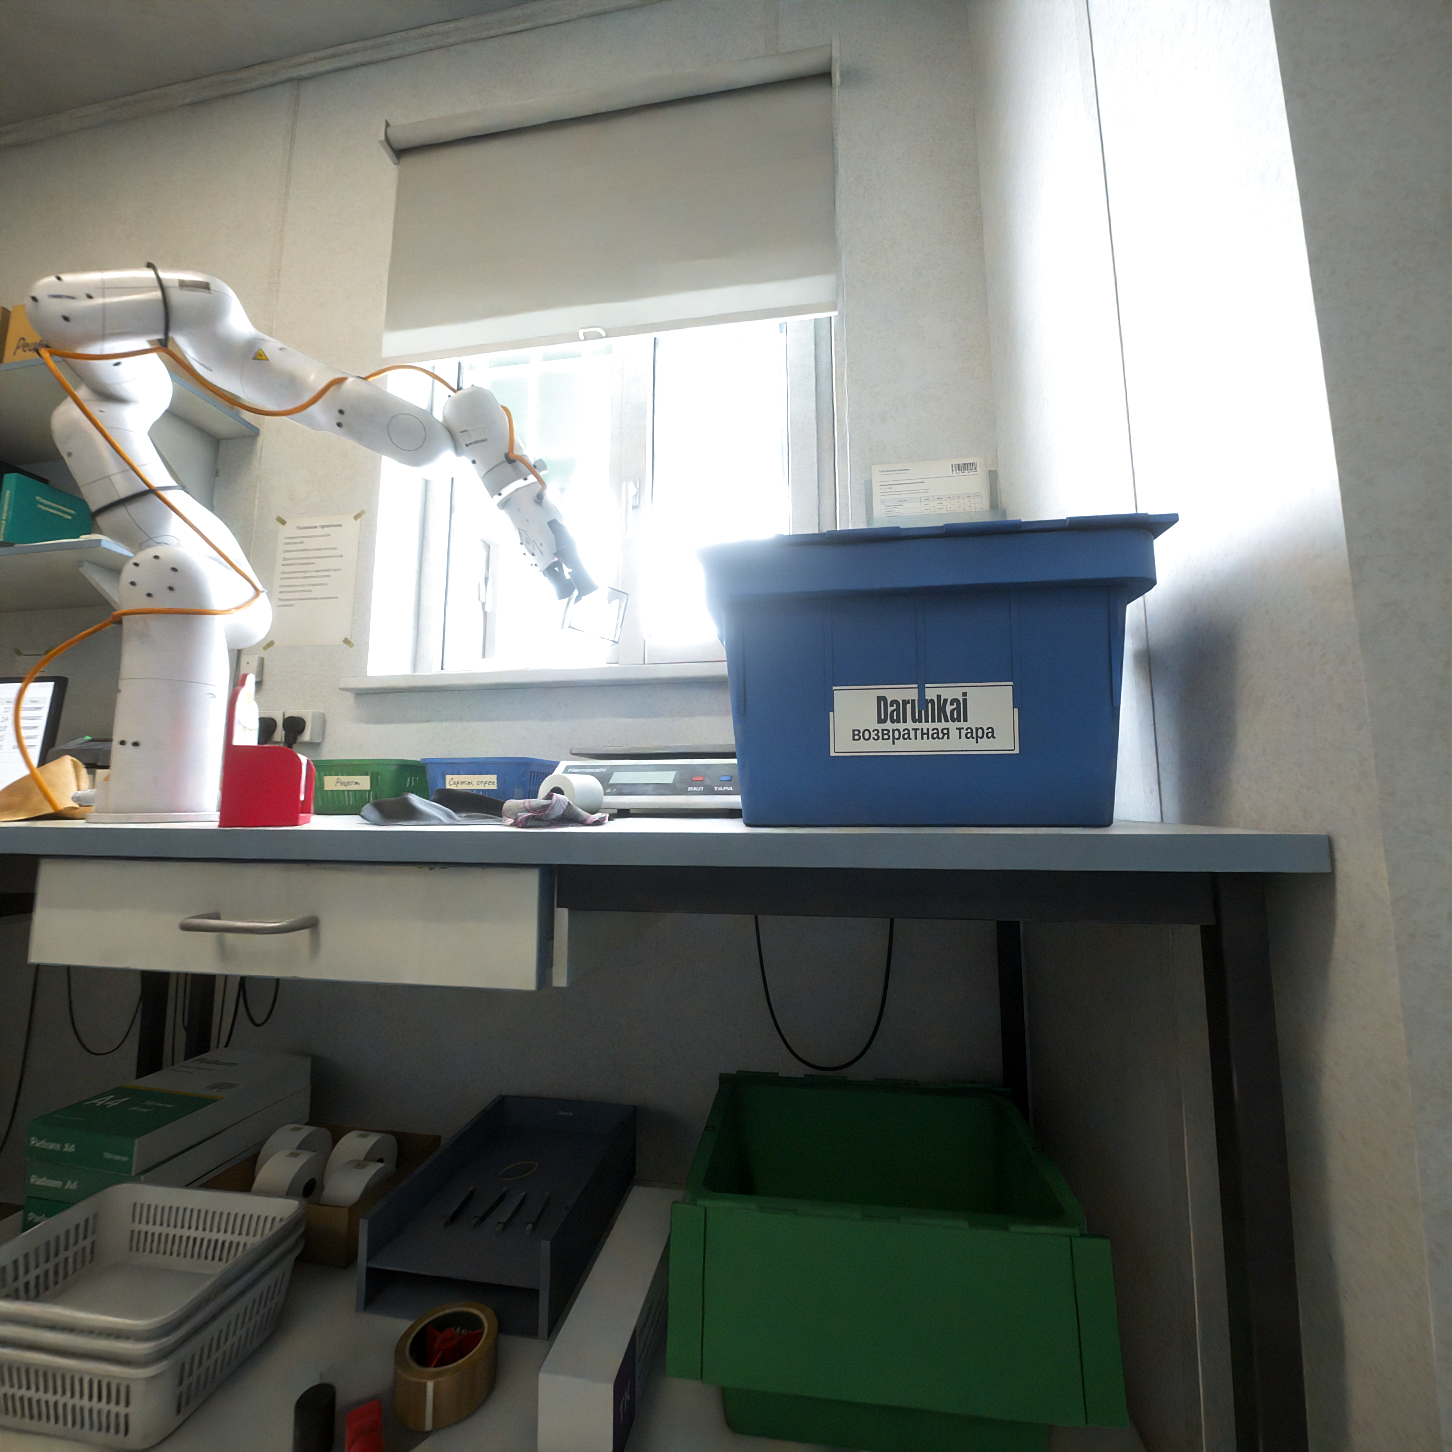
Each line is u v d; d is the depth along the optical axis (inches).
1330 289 16.13
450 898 19.92
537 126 56.02
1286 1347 15.59
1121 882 17.62
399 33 59.38
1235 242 19.17
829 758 21.47
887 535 20.52
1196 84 20.80
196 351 28.85
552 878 40.85
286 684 53.83
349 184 59.21
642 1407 25.44
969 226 49.02
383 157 58.95
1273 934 18.28
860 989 43.78
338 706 52.78
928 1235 22.40
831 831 18.61
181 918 21.36
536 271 53.90
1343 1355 15.73
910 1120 32.61
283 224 59.81
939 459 47.24
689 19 55.40
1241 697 19.55
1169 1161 24.21
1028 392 39.13
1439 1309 13.32
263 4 57.07
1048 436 35.87
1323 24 16.96
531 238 54.45
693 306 51.15
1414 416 15.47
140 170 63.86
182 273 27.43
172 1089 40.39
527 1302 30.75
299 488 55.98
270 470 56.72
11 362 47.94
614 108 54.22
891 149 50.83
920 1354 21.54
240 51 60.75
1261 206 17.96
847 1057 43.40
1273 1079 16.33
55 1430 23.70
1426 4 16.58
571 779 30.16
